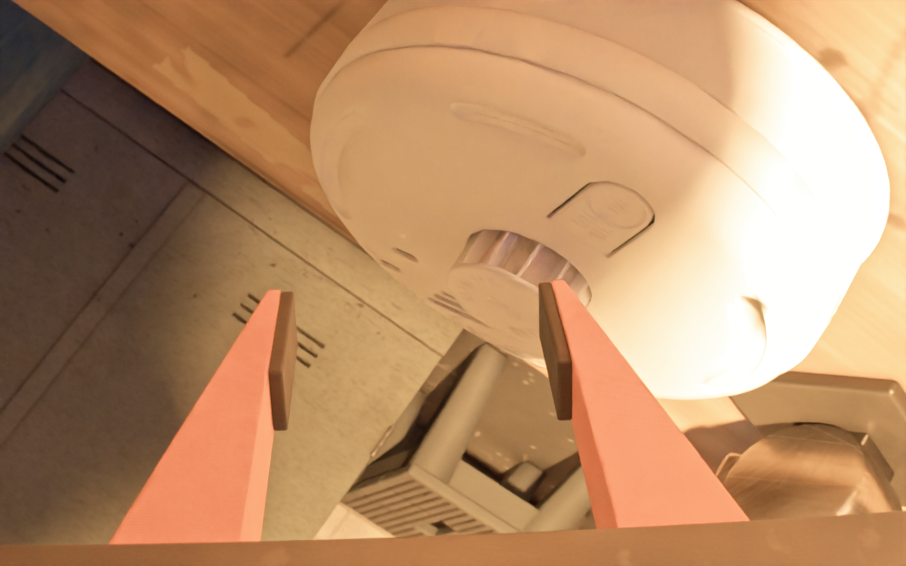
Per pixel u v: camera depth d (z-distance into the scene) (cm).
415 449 262.2
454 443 260.3
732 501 19.1
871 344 47.1
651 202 36.6
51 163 242.6
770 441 51.5
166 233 247.0
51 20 54.6
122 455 236.3
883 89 37.6
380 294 259.3
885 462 51.1
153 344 242.4
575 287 40.4
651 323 40.7
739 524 15.5
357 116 39.7
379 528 302.3
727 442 57.0
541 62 36.2
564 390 23.5
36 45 195.4
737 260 37.1
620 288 39.9
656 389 44.1
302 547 15.3
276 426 23.6
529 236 39.8
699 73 36.4
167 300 244.9
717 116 36.2
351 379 253.8
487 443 302.4
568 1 37.1
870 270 44.0
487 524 259.5
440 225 41.5
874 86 37.6
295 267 254.6
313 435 249.0
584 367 23.0
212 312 247.3
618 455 20.4
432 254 43.2
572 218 38.3
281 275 253.3
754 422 53.4
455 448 260.2
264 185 255.8
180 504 19.4
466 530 266.1
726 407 54.8
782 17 37.2
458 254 42.3
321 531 297.5
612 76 36.0
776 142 36.7
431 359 260.0
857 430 50.5
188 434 21.2
